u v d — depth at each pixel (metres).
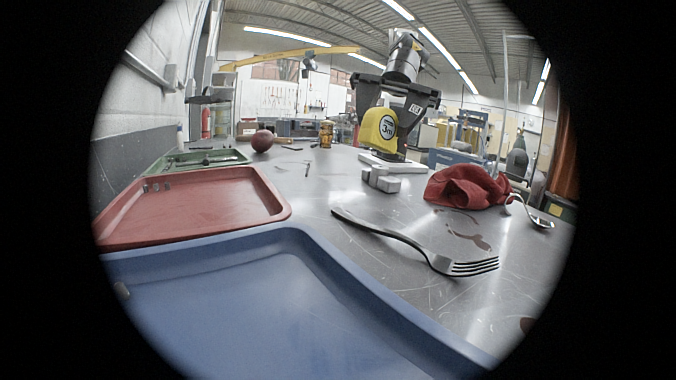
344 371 0.054
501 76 4.264
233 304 0.082
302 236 0.142
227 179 0.279
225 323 0.068
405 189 0.324
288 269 0.120
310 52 3.020
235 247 0.119
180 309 0.065
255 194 0.236
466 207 0.241
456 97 6.234
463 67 5.053
